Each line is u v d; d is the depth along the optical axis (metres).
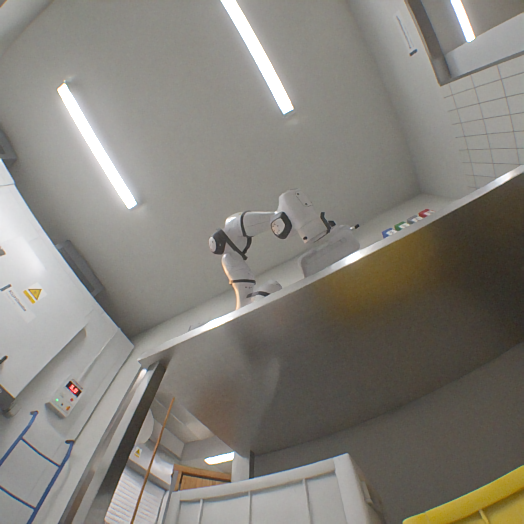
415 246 0.549
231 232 1.032
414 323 0.632
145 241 2.511
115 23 1.728
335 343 0.649
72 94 1.886
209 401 0.733
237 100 2.040
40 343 1.539
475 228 0.532
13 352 1.320
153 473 3.642
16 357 1.324
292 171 2.278
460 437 0.590
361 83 1.980
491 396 0.630
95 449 1.310
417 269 0.571
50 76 1.856
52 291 1.834
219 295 2.705
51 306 1.767
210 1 1.704
